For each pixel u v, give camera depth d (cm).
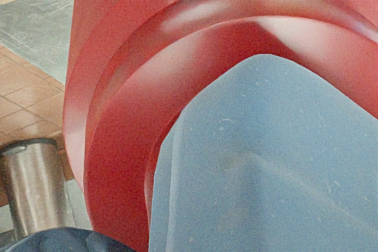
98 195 12.2
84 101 13.2
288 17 11.5
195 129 8.3
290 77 9.2
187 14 12.0
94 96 12.7
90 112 12.6
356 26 12.0
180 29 11.7
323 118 9.2
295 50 11.7
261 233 6.9
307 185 8.1
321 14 11.8
